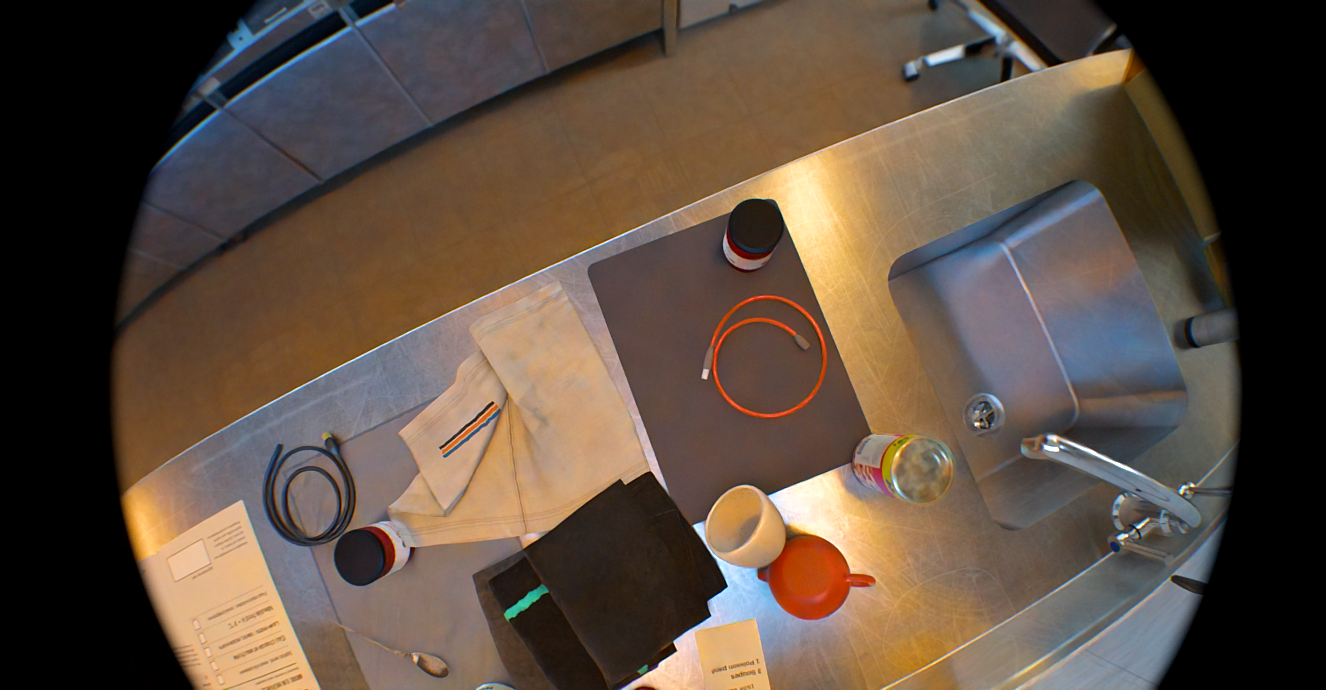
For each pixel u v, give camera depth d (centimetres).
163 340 155.4
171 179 107.9
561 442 61.7
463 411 61.8
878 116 161.3
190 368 154.4
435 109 139.8
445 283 156.5
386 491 61.8
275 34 90.4
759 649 60.0
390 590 60.8
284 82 105.2
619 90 162.3
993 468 86.7
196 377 154.1
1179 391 64.4
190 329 155.7
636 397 62.7
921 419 62.6
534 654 54.8
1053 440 39.9
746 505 60.5
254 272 157.3
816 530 61.4
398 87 125.7
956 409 87.7
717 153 160.1
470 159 160.3
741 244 56.2
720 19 164.8
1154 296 64.1
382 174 160.1
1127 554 58.5
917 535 61.3
